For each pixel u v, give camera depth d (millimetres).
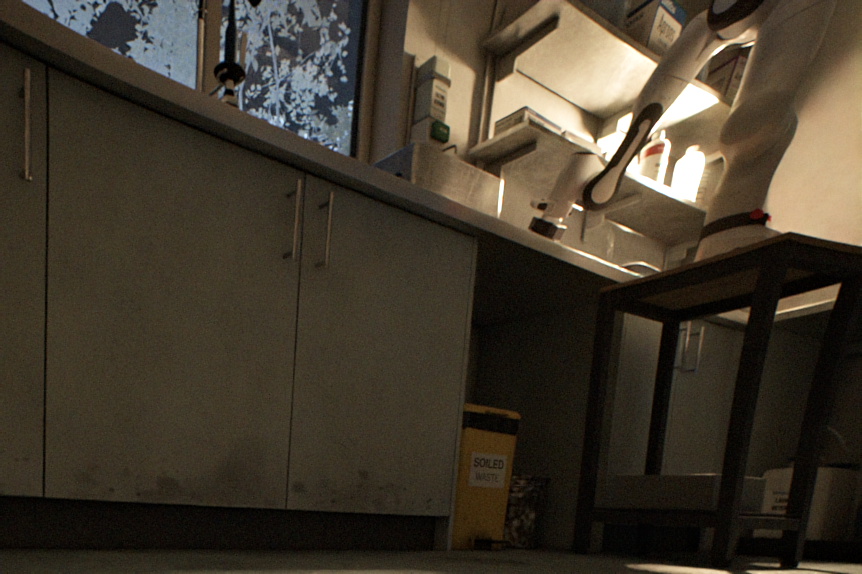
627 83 2863
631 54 2721
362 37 2536
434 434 1930
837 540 2772
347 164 1605
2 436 1293
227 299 1523
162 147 1404
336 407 1726
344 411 1742
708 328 2673
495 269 2177
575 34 2601
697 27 2160
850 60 3247
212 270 1495
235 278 1528
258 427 1604
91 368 1372
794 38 2000
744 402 1856
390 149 2502
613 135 3152
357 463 1786
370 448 1805
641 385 2476
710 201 2085
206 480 1543
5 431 1295
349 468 1773
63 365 1341
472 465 2121
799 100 3326
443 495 1978
